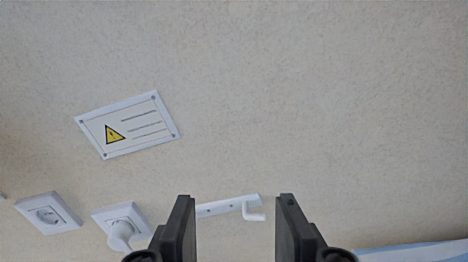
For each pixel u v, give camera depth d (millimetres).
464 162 408
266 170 437
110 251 585
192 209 119
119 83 366
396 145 398
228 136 405
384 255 442
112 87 370
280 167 432
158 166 444
